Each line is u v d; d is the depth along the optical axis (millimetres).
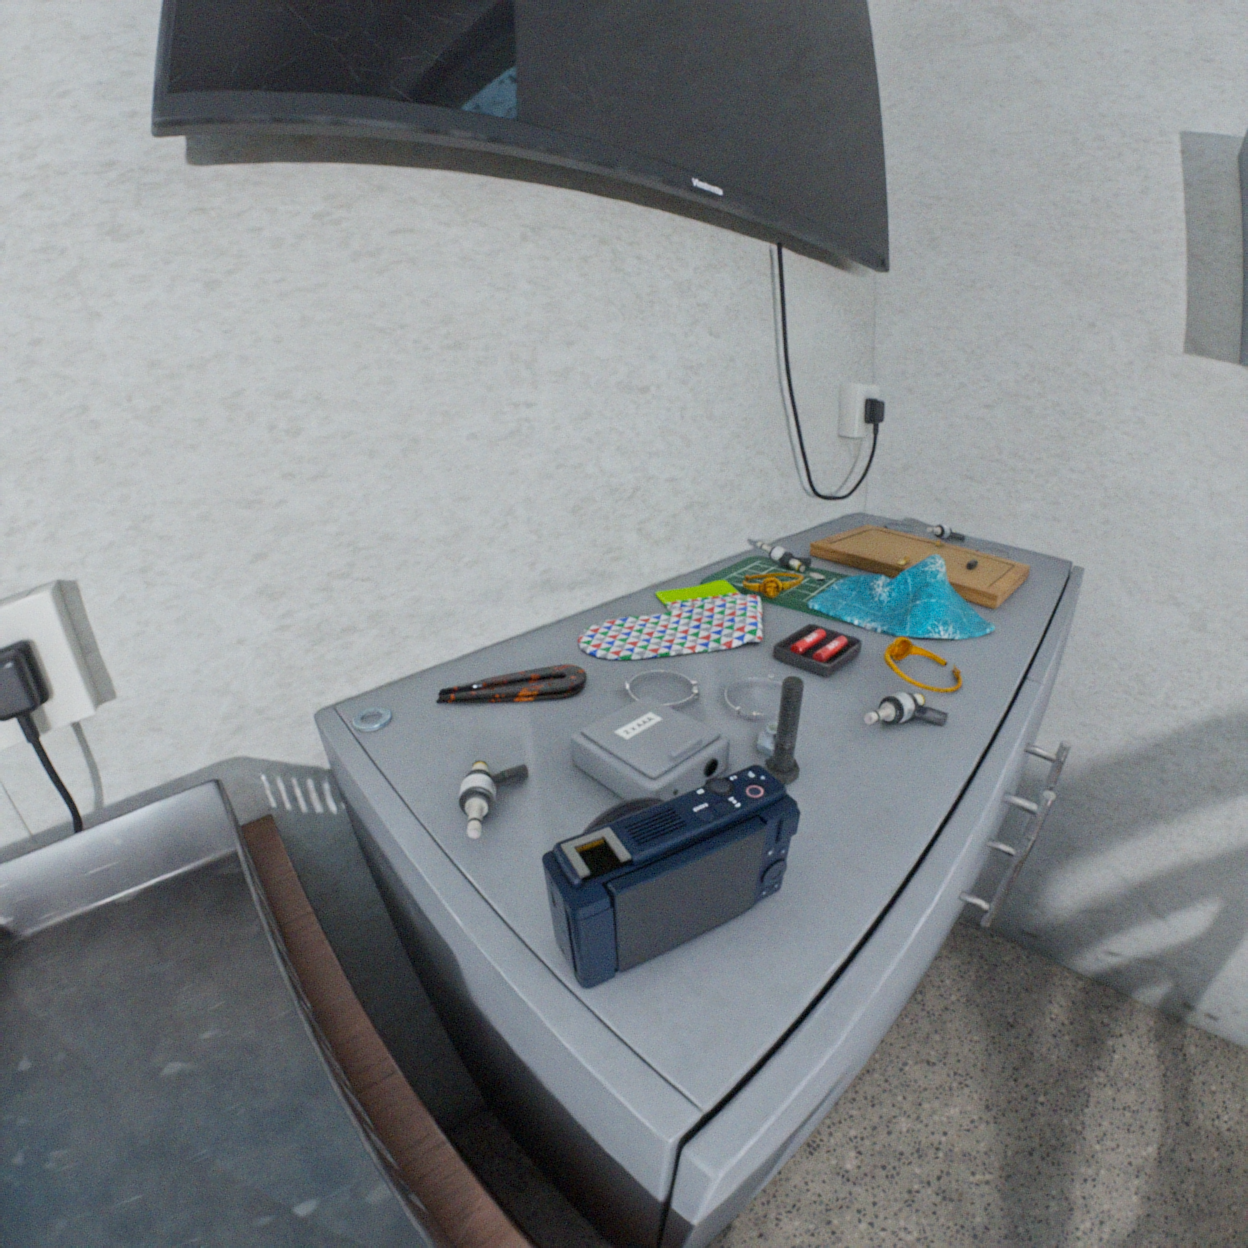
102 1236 99
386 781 333
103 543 280
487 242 398
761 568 666
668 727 335
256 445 335
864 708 386
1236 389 450
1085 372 619
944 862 253
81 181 194
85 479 261
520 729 384
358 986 508
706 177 434
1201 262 425
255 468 339
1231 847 560
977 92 548
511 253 415
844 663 441
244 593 357
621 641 497
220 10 162
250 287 297
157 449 290
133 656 310
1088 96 432
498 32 270
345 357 358
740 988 201
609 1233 441
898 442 894
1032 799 858
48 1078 159
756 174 474
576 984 207
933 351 791
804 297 697
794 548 748
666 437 595
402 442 408
